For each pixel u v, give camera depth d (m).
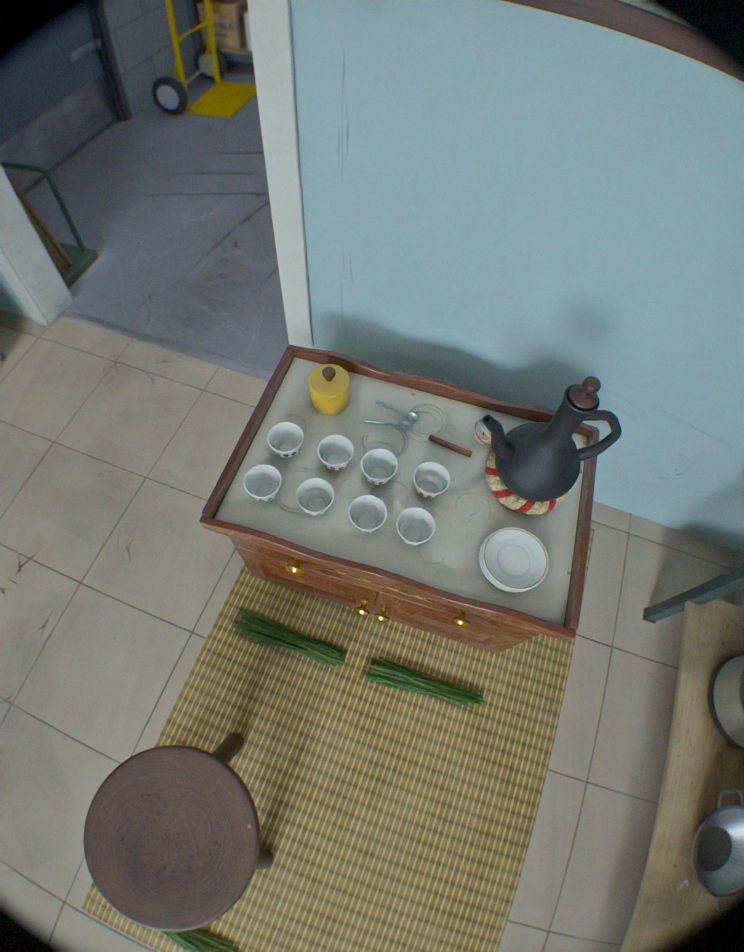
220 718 1.085
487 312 0.961
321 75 0.676
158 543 1.275
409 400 0.970
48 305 1.568
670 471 1.157
